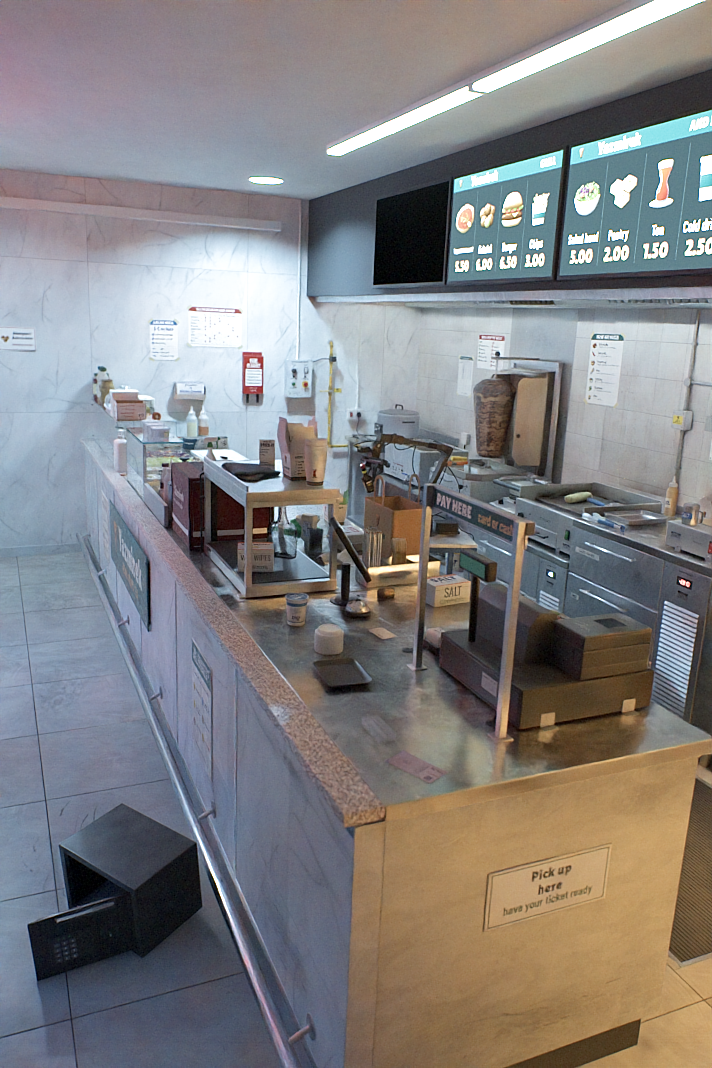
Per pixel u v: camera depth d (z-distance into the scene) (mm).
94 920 2397
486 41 2757
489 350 6268
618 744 1990
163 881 2491
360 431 7279
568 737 2014
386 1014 1841
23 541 6405
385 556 3337
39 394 6195
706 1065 2197
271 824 2238
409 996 1855
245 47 2923
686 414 4467
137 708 4035
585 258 3533
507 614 1919
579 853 1951
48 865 2873
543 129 3832
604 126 3460
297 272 6724
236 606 2823
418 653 2365
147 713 3592
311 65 3098
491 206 4158
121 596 4858
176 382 6520
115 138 4564
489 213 4179
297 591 2970
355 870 1699
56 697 4114
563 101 3443
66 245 6024
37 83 3511
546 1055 2112
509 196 4012
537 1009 2031
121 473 5045
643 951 2136
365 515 3477
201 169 5426
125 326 6314
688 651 3678
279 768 2138
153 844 2579
